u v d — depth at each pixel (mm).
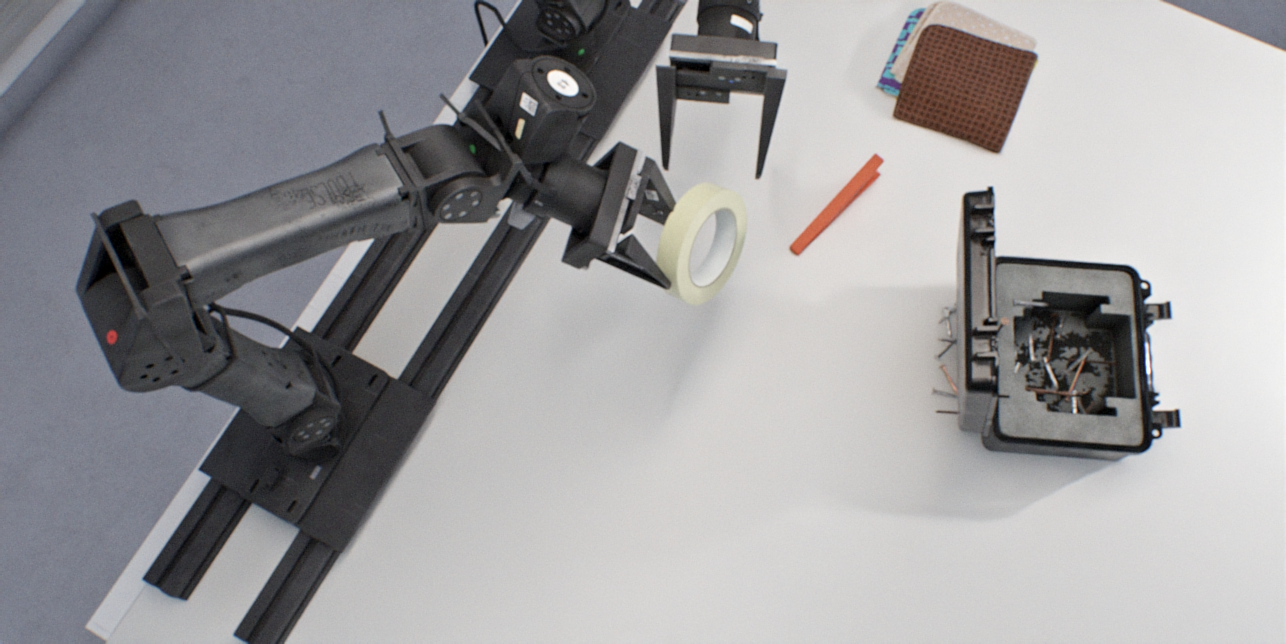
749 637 1121
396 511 1170
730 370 1221
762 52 979
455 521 1166
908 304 1246
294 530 1165
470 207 849
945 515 1162
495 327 1242
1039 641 1116
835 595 1134
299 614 1124
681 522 1163
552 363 1227
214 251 745
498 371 1224
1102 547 1148
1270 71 1348
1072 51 1361
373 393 1158
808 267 1264
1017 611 1127
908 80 1315
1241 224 1276
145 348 750
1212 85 1342
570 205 904
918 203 1291
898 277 1258
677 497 1172
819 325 1239
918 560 1146
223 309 889
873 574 1141
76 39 2254
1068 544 1150
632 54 1313
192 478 1189
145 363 766
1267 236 1270
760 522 1162
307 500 1119
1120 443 1121
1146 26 1373
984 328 974
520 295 1256
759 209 1290
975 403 1011
